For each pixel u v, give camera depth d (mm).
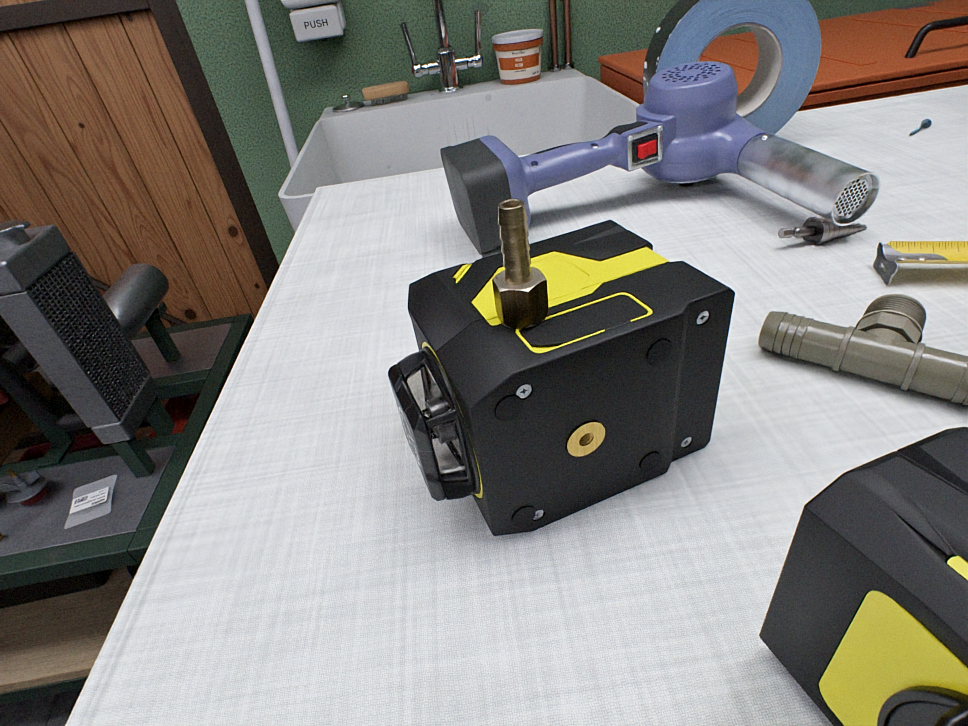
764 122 518
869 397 256
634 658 177
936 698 109
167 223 1417
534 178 426
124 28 1172
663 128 428
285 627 201
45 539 816
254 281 1542
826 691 147
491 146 414
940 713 110
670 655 177
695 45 480
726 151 428
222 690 185
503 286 185
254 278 1536
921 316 264
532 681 175
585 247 235
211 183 1374
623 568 203
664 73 445
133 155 1314
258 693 183
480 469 189
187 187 1372
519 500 206
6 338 954
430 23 1133
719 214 434
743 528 210
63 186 1334
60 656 965
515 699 172
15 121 1242
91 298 812
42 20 1126
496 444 185
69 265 779
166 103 1260
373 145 1141
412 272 420
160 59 1209
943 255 325
